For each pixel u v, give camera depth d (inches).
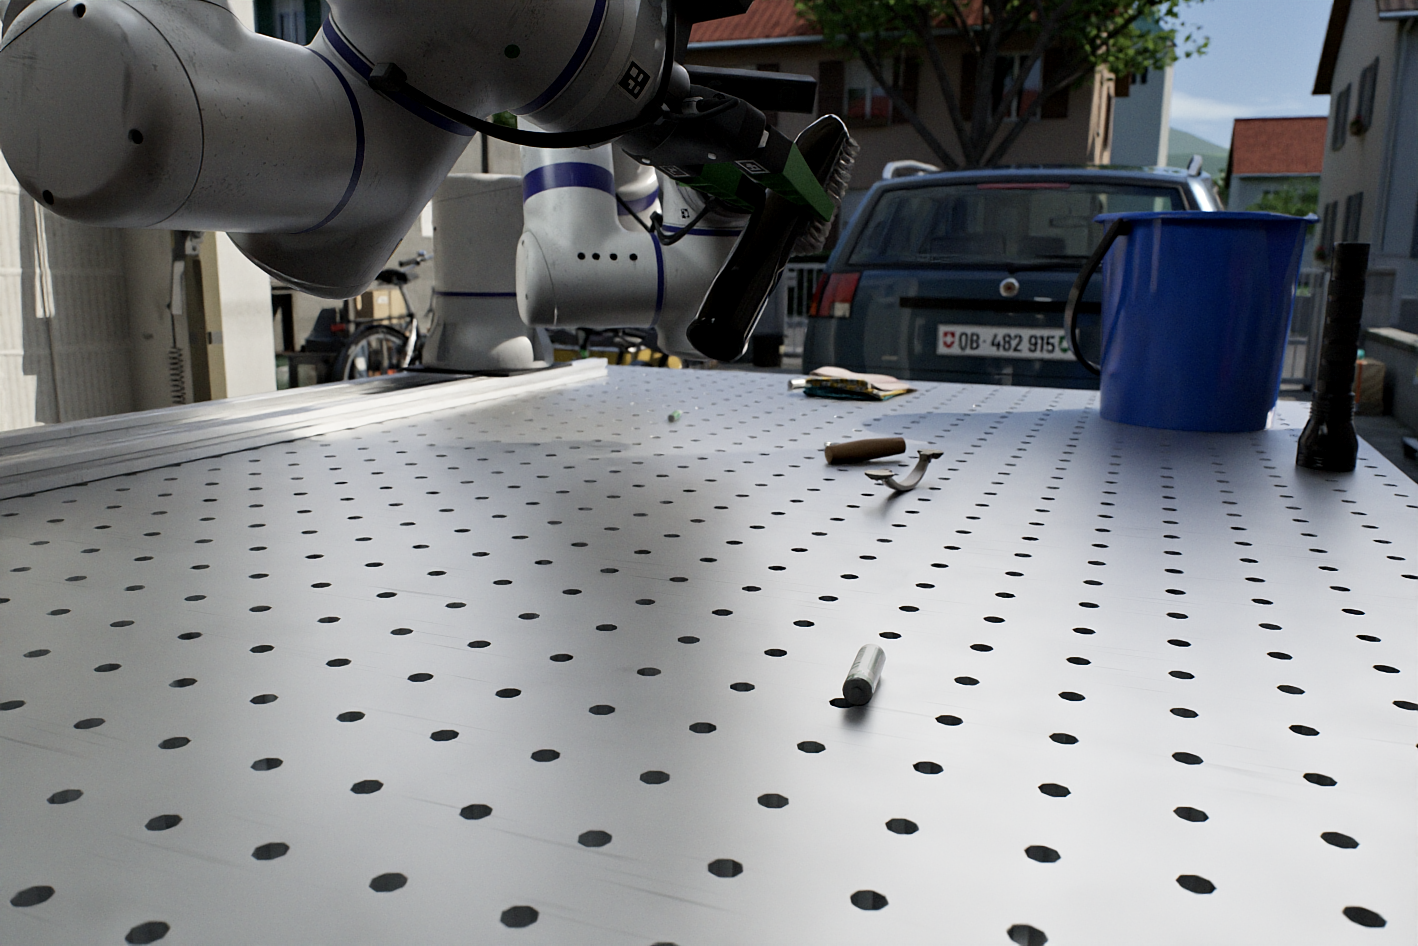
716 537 32.18
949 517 35.08
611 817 16.02
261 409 53.07
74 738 18.34
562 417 55.69
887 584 27.74
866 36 889.81
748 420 55.52
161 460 41.35
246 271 99.56
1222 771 17.72
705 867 14.73
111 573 27.75
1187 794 16.93
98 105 18.03
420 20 22.50
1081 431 53.40
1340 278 43.07
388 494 37.33
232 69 19.44
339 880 14.30
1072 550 31.25
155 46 17.94
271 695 20.31
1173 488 40.10
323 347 319.09
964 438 50.80
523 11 23.02
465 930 13.28
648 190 63.09
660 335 46.98
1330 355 43.65
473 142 394.83
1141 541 32.37
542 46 23.63
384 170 23.71
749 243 29.80
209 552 29.82
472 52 23.16
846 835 15.60
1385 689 21.24
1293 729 19.57
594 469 42.20
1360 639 24.42
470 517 34.22
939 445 48.77
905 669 21.98
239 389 99.96
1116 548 31.54
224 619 24.40
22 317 87.19
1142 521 34.89
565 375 70.26
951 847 15.32
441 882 14.29
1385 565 30.10
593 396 64.21
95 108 18.06
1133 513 35.99
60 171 18.53
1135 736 18.99
